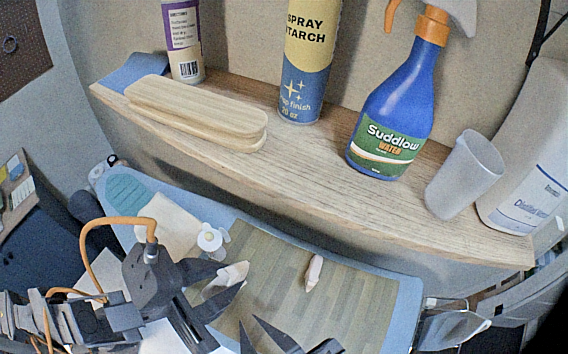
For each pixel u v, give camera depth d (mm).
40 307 76
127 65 433
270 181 218
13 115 680
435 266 419
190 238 528
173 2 271
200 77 373
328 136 275
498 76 157
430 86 144
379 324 310
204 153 246
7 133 651
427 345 186
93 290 424
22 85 694
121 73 408
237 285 215
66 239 747
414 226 164
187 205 618
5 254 348
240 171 227
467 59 182
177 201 626
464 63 188
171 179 1006
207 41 400
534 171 74
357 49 272
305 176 223
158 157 922
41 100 856
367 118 191
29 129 806
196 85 371
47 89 880
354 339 292
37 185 772
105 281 466
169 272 122
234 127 230
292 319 360
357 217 181
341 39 276
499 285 461
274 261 490
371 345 266
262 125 235
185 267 202
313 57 226
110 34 576
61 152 1069
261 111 254
